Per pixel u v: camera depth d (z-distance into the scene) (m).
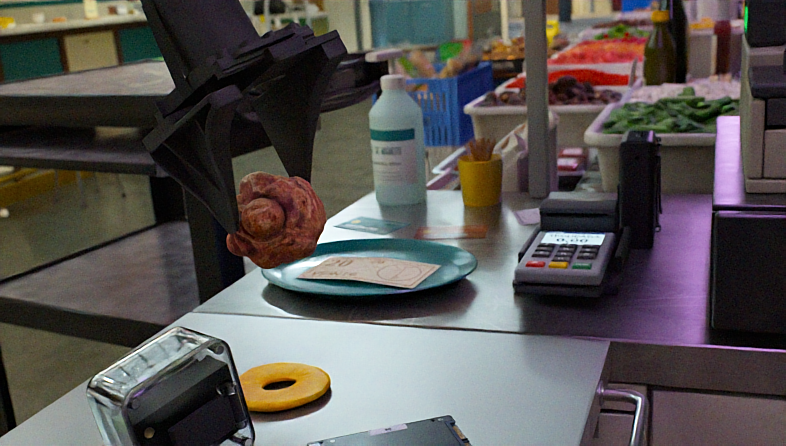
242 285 0.927
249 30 0.583
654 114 1.291
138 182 5.992
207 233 1.335
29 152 1.470
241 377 0.688
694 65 2.410
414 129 1.185
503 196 1.219
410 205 1.206
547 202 0.920
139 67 1.914
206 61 0.549
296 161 0.651
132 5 7.134
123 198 5.542
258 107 0.659
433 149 3.025
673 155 1.215
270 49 0.560
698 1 3.250
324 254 0.991
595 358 0.695
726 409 0.717
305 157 0.642
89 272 1.794
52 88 1.580
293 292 0.894
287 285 0.894
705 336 0.721
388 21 14.994
